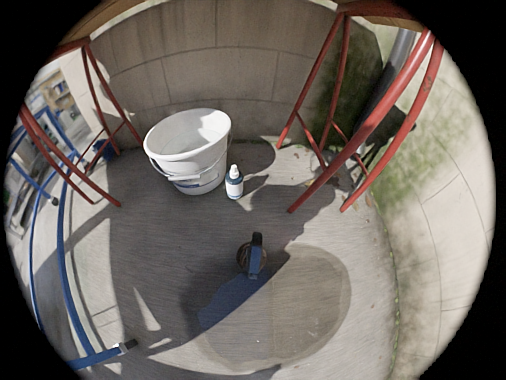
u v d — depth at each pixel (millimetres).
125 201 475
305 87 393
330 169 292
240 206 504
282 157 651
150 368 163
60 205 218
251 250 221
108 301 260
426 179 264
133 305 283
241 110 553
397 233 409
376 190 562
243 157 632
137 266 356
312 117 566
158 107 485
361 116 471
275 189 551
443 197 185
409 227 346
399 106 321
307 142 702
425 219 267
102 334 173
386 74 246
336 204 535
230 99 504
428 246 233
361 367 165
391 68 209
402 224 386
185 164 352
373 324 267
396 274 362
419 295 202
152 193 506
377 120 161
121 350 133
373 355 183
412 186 338
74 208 413
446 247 148
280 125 620
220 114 436
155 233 425
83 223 387
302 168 624
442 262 149
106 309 240
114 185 512
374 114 159
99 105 329
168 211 472
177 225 449
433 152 213
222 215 482
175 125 462
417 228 303
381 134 482
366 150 614
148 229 429
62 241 177
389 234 457
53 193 426
